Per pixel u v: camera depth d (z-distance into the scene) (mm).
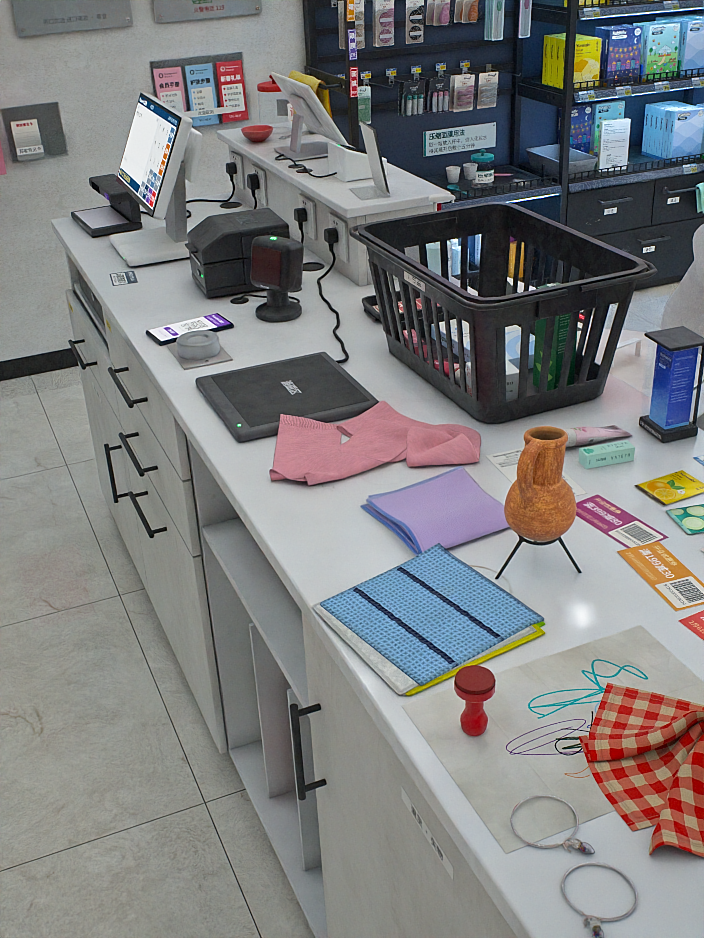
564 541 1328
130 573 2892
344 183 2253
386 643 1154
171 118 2221
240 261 2133
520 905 863
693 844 901
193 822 2113
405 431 1560
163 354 1912
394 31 4053
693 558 1284
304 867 1871
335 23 3949
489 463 1511
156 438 1993
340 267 2252
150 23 3710
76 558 2967
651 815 937
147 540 2432
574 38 3926
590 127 4533
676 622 1177
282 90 2542
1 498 3279
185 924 1904
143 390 2000
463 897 979
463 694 999
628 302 1592
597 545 1317
